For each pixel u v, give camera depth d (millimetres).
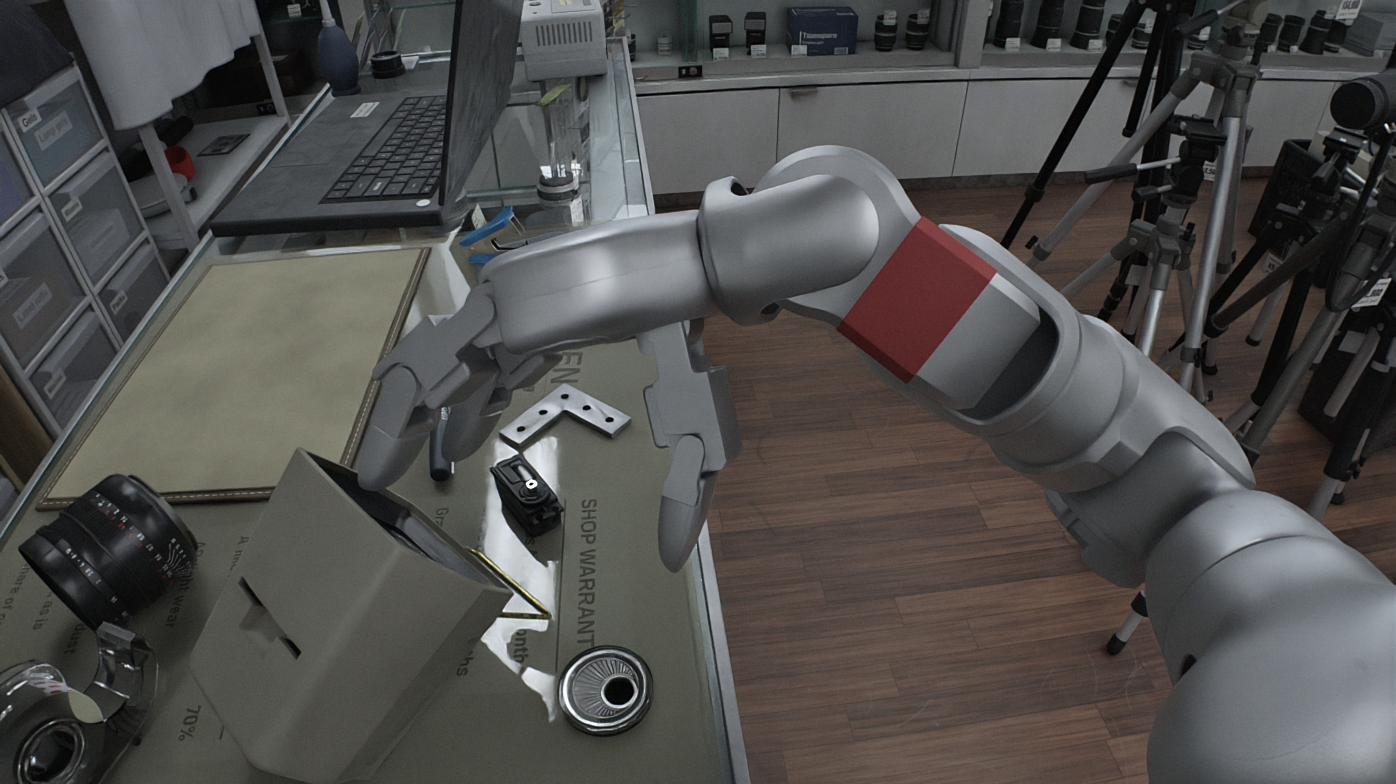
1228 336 2096
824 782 1208
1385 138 878
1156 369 281
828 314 257
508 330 267
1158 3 1546
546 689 360
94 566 350
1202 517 235
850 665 1370
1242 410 1548
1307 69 2605
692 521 290
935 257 235
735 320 266
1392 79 850
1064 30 2755
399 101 955
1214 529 225
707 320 2212
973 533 1591
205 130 2191
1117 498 296
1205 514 235
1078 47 2664
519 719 349
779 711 1307
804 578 1520
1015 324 239
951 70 2505
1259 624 170
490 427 359
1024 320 239
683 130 2550
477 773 329
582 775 328
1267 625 167
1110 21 2640
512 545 428
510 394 366
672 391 284
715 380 287
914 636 1410
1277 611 170
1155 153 1643
